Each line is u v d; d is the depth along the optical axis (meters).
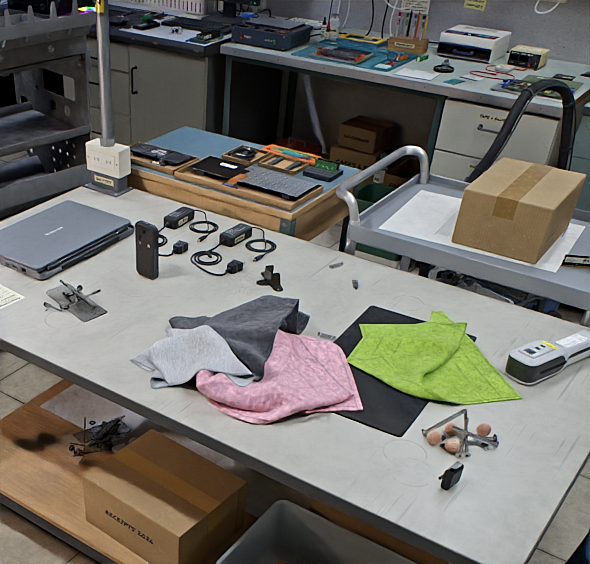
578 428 1.394
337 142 3.848
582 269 1.771
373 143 3.690
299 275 1.834
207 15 3.914
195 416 1.421
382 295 1.762
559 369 1.504
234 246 1.951
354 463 1.321
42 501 2.035
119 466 1.907
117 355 1.574
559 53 3.256
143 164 2.220
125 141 4.011
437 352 1.550
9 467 2.137
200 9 3.917
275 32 3.353
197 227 2.036
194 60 3.529
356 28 3.703
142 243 1.771
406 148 2.118
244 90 3.823
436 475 1.298
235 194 2.069
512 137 2.933
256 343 1.533
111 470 1.896
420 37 3.298
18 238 1.913
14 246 1.879
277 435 1.379
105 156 2.157
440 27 3.480
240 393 1.415
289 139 3.913
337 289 1.783
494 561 1.153
